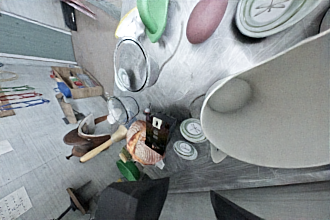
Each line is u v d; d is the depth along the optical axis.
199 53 0.177
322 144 0.064
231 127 0.141
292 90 0.085
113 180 1.184
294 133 0.082
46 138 1.144
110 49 1.513
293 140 0.080
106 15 1.277
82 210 0.764
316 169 0.101
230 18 0.137
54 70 1.728
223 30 0.146
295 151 0.075
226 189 0.190
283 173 0.122
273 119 0.107
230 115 0.175
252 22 0.122
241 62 0.150
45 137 1.146
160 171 0.474
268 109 0.118
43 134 1.157
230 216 0.055
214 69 0.174
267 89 0.117
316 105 0.070
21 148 0.971
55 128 1.273
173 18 0.177
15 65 1.651
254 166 0.159
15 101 1.252
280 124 0.097
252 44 0.136
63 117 1.436
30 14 1.460
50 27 1.717
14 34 1.483
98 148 0.379
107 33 1.405
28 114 1.225
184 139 0.290
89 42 1.759
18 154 0.929
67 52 2.197
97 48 1.695
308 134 0.073
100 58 1.770
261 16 0.116
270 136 0.098
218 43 0.156
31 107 1.304
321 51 0.053
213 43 0.160
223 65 0.165
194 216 0.206
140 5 0.130
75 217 0.835
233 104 0.178
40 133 1.148
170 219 0.258
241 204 0.152
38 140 1.091
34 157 0.975
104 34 1.449
